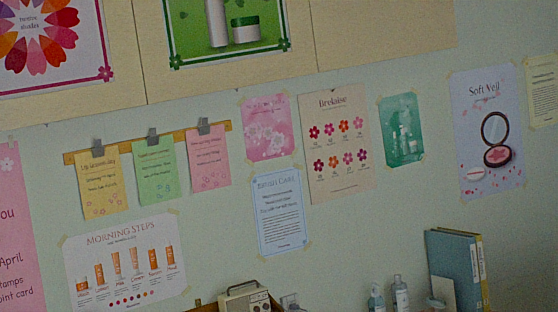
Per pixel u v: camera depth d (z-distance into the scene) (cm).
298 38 322.4
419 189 380.0
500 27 398.3
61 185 303.2
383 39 341.2
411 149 376.6
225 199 334.4
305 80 349.3
